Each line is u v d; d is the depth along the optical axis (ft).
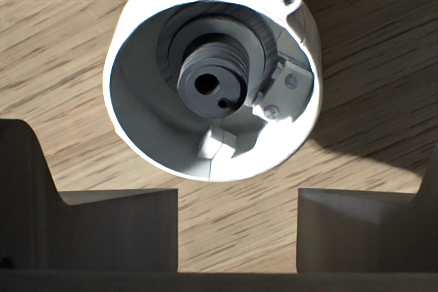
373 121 1.215
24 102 1.229
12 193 0.245
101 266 0.333
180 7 1.076
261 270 1.337
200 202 1.288
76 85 1.214
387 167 1.246
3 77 1.213
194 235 1.315
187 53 1.063
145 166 1.266
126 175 1.274
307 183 1.265
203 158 1.111
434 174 0.264
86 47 1.187
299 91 1.093
